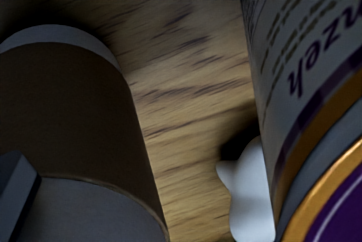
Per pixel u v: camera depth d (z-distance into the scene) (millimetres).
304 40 101
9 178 101
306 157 88
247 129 221
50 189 118
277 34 113
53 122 134
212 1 181
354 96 81
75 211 114
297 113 95
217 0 181
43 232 108
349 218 86
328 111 86
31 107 138
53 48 161
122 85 168
